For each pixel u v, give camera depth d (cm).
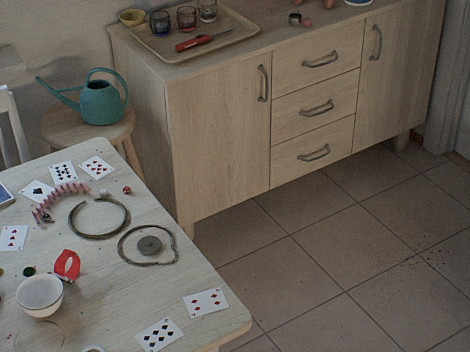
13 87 249.6
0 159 262.0
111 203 191.5
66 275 171.6
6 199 192.4
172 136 240.8
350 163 317.8
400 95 293.2
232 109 248.7
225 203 272.1
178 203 258.9
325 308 256.1
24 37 242.1
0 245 180.5
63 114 243.6
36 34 243.8
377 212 293.3
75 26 249.8
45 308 157.6
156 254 176.7
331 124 280.2
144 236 180.1
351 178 310.0
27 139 263.5
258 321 252.6
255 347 244.1
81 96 234.2
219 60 234.3
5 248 179.7
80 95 234.8
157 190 271.2
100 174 200.8
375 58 269.2
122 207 188.8
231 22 252.9
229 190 269.4
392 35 271.7
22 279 171.7
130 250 178.0
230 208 297.7
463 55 290.9
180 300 165.3
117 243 180.0
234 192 271.5
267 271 270.4
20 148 221.9
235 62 236.7
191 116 240.6
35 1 237.5
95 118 236.2
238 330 158.8
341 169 314.8
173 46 241.3
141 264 173.7
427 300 257.5
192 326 159.5
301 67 255.5
